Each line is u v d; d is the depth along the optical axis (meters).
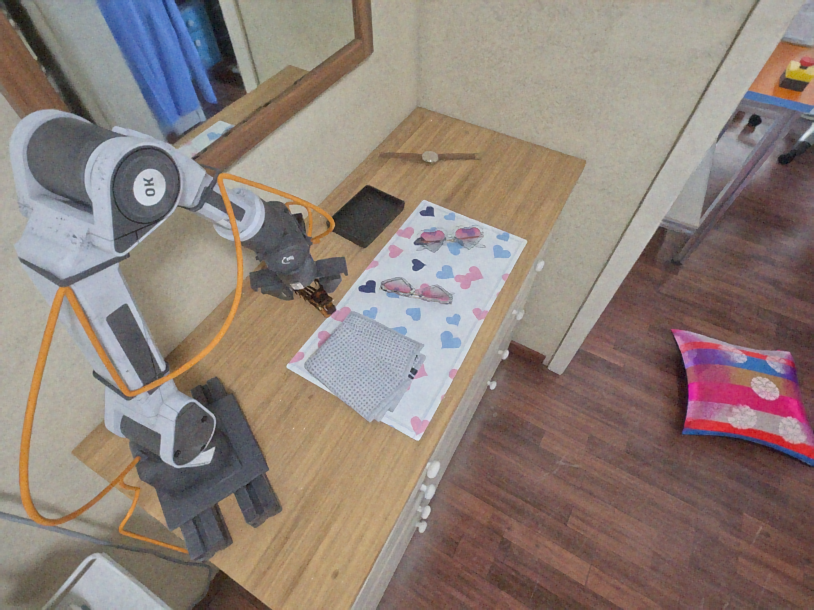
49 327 0.297
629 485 1.468
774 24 0.702
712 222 1.796
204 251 0.708
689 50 0.791
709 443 1.550
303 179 0.859
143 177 0.307
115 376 0.367
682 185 0.953
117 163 0.288
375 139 1.041
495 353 1.210
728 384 1.509
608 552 1.355
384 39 0.906
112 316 0.349
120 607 0.565
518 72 0.970
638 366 1.723
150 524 0.886
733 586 1.307
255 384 0.698
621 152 0.982
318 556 0.562
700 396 1.522
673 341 1.789
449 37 0.992
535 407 1.623
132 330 0.372
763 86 1.432
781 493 1.457
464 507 1.426
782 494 1.455
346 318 0.757
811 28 1.570
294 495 0.604
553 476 1.483
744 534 1.386
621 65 0.861
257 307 0.783
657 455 1.525
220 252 0.741
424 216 0.917
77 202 0.322
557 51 0.901
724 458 1.521
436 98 1.120
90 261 0.315
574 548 1.361
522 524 1.398
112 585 0.578
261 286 0.685
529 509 1.424
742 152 2.507
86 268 0.315
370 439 0.648
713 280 1.972
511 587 1.301
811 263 2.032
